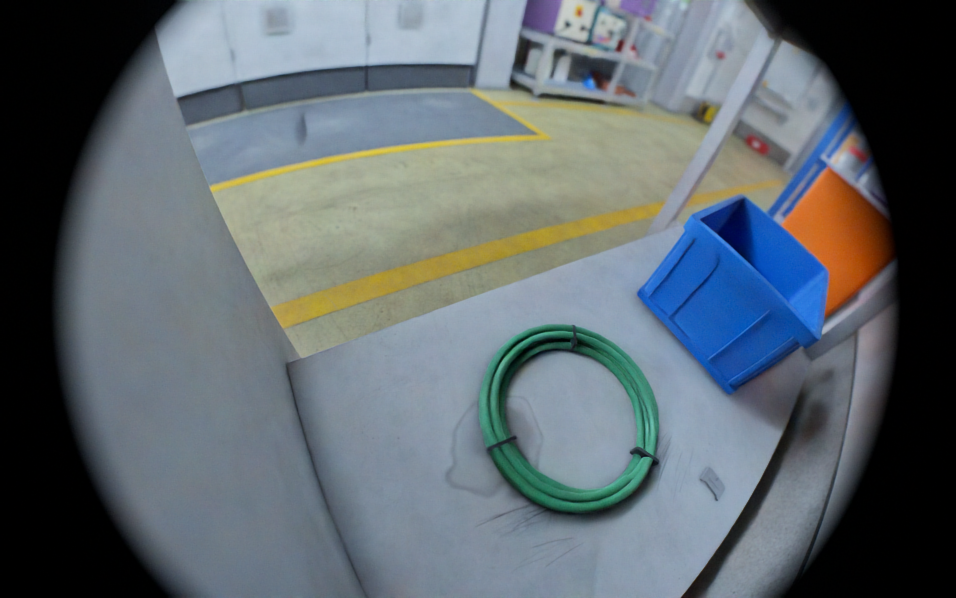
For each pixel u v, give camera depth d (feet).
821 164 2.517
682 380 1.672
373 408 1.320
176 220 0.568
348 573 0.833
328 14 4.156
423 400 1.385
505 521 1.107
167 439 0.333
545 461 1.288
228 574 0.312
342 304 2.406
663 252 2.494
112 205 0.321
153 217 0.458
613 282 2.112
